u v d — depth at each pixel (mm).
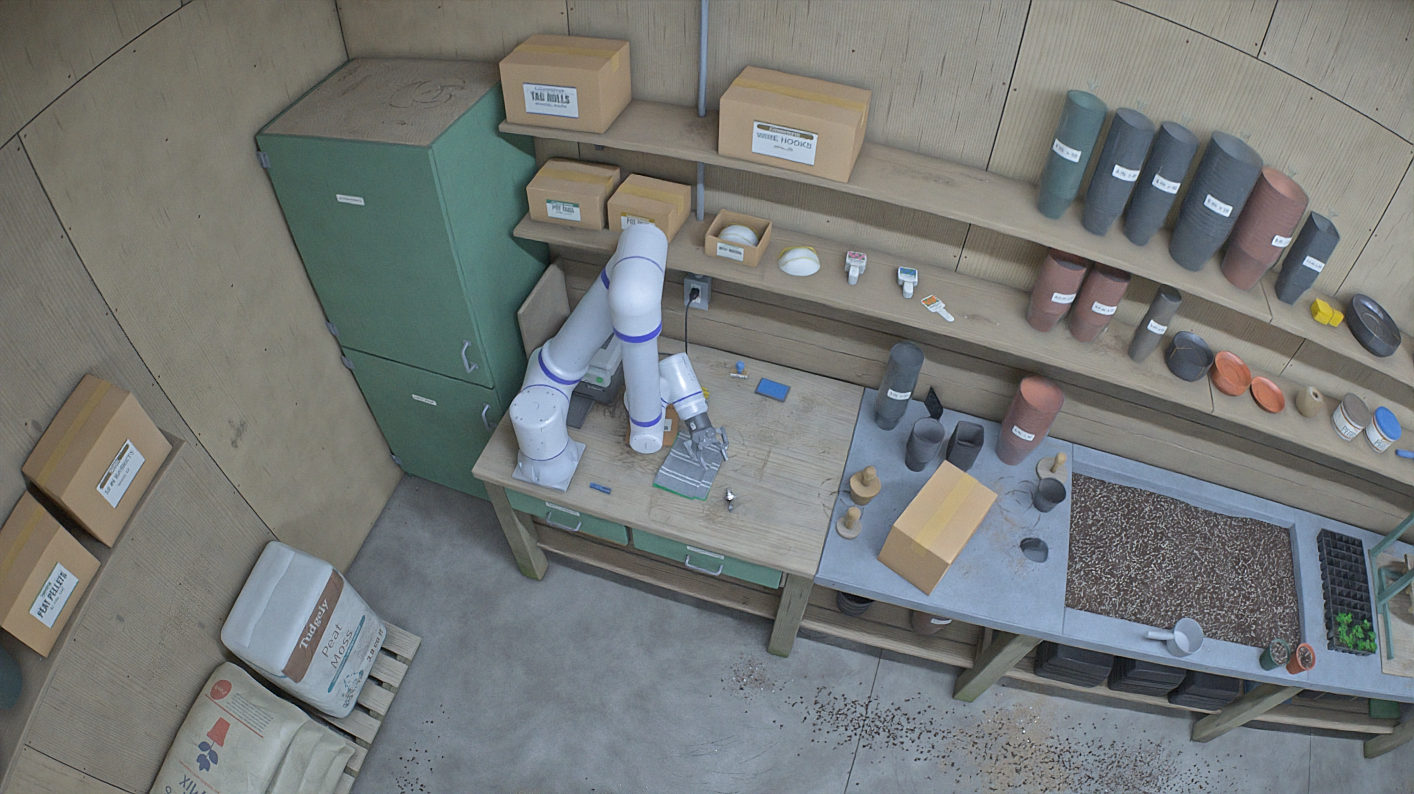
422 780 2516
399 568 3093
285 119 1918
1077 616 2120
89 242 1400
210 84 1642
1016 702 2775
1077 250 1708
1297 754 2468
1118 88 1559
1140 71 1498
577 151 2279
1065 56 1555
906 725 2732
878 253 2225
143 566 1825
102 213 1417
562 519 2490
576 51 1851
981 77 1688
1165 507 2438
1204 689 2353
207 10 1508
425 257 2086
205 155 1730
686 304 2569
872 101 1852
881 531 2315
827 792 2565
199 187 1750
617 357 2522
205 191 1779
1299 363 1917
